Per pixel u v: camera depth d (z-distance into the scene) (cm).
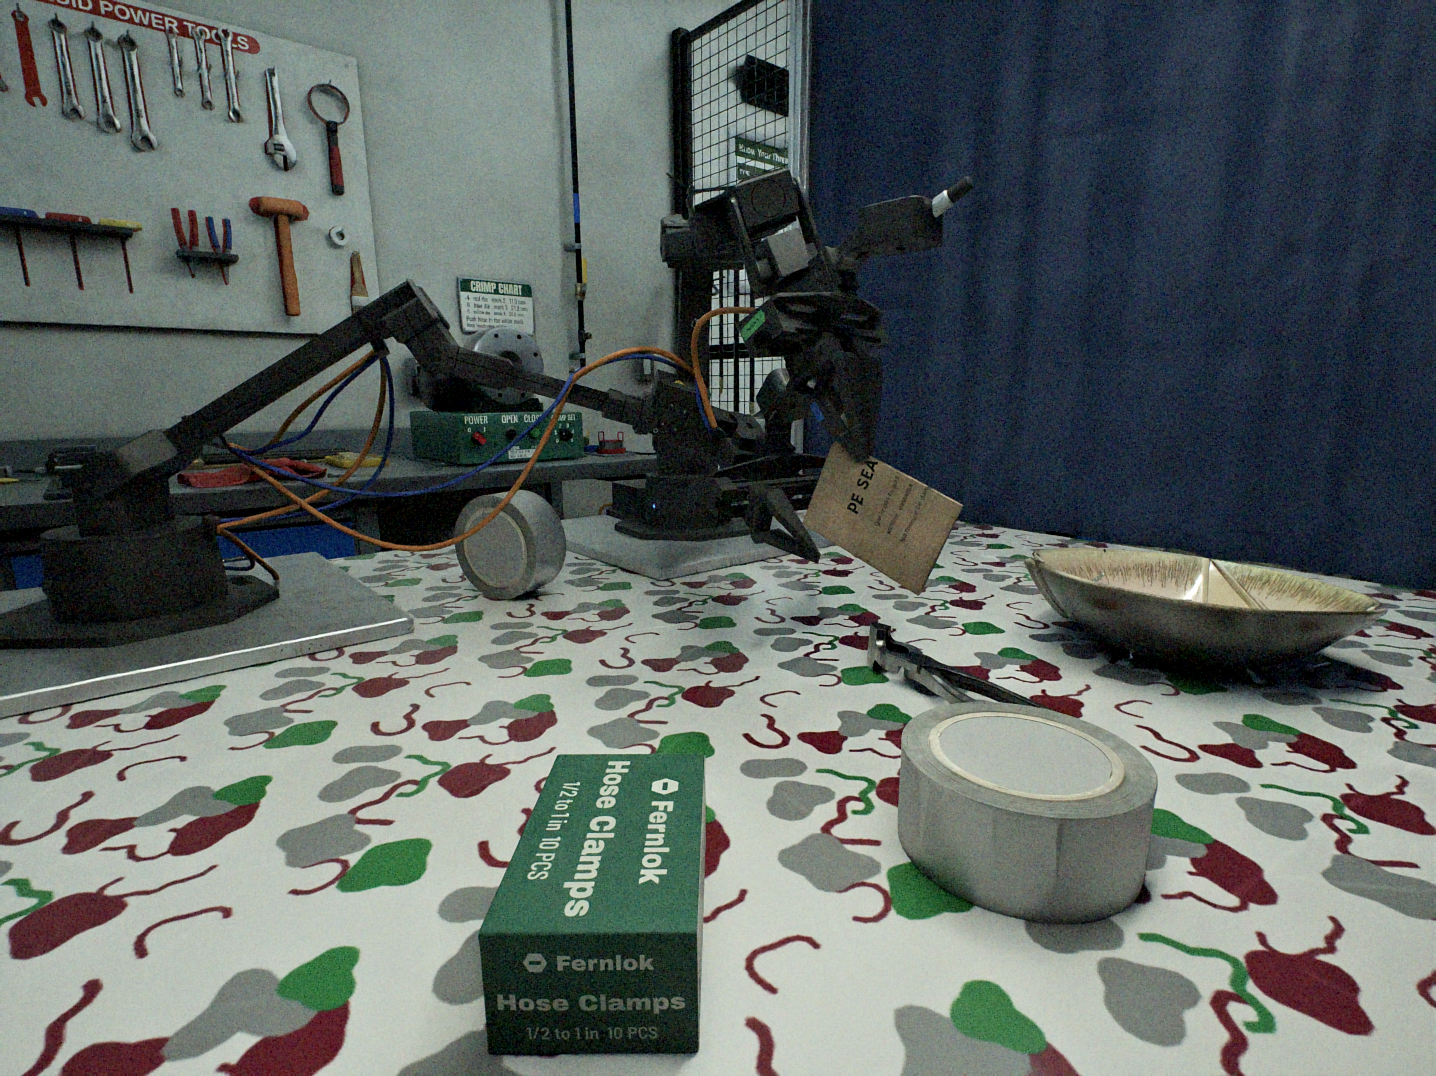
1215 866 34.4
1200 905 31.8
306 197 213.5
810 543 62.6
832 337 52.3
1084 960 28.7
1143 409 101.9
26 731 48.1
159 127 190.2
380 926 30.6
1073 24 102.0
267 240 209.1
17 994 27.1
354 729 48.3
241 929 30.4
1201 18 90.9
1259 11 86.6
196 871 34.1
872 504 54.0
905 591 81.3
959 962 28.6
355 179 220.7
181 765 43.7
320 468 175.9
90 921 30.9
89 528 62.7
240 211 204.0
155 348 198.6
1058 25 103.0
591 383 285.4
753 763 43.9
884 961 28.7
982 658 61.0
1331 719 49.6
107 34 181.2
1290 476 91.2
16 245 177.0
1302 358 88.7
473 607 75.4
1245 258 90.1
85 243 184.8
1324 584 60.9
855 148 130.8
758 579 86.5
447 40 232.7
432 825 37.7
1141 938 29.9
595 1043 24.5
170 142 192.1
